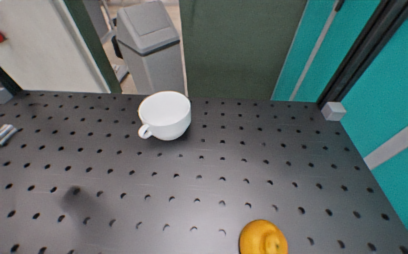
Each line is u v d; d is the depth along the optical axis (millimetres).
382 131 540
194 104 527
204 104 527
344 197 338
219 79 1467
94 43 1417
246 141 432
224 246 287
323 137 438
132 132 455
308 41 975
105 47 2654
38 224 312
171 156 405
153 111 446
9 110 518
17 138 446
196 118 487
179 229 305
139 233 301
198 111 506
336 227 304
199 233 300
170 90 1526
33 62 1506
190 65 1382
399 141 491
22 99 552
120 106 525
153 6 1184
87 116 497
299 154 405
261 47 1244
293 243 289
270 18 1102
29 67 1547
